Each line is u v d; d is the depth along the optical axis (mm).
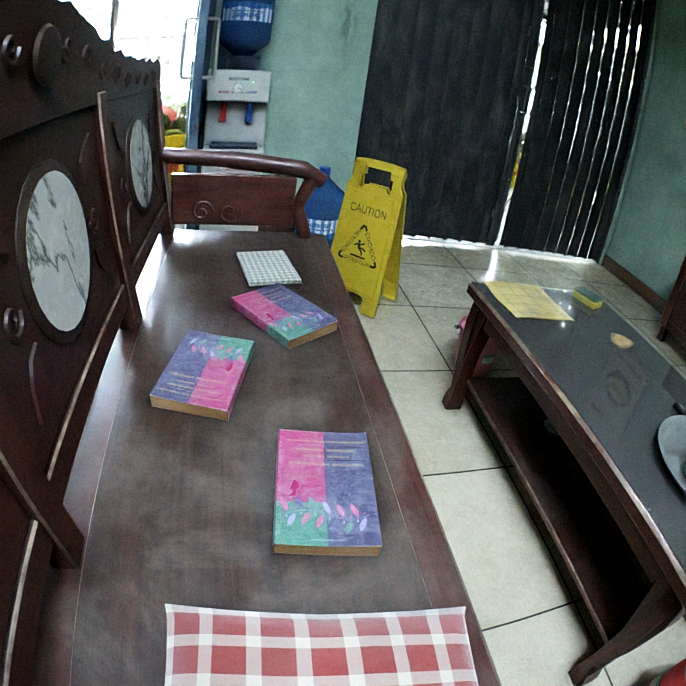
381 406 856
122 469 639
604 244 3211
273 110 2356
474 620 507
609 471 763
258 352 945
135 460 660
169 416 753
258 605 499
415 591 540
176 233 1444
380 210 1859
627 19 2200
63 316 574
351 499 635
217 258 1305
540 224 3041
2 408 378
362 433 750
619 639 656
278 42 2138
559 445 1267
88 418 715
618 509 755
